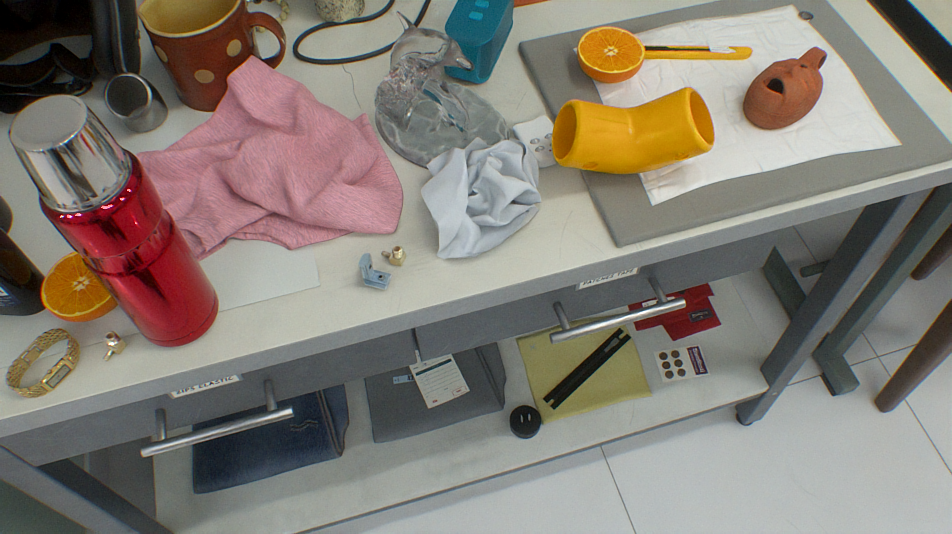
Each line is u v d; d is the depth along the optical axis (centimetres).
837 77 80.5
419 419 122.9
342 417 124.5
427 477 120.6
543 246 70.6
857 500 135.2
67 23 86.6
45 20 86.4
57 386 63.7
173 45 73.4
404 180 75.4
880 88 79.6
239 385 74.6
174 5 79.5
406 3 91.0
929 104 79.8
